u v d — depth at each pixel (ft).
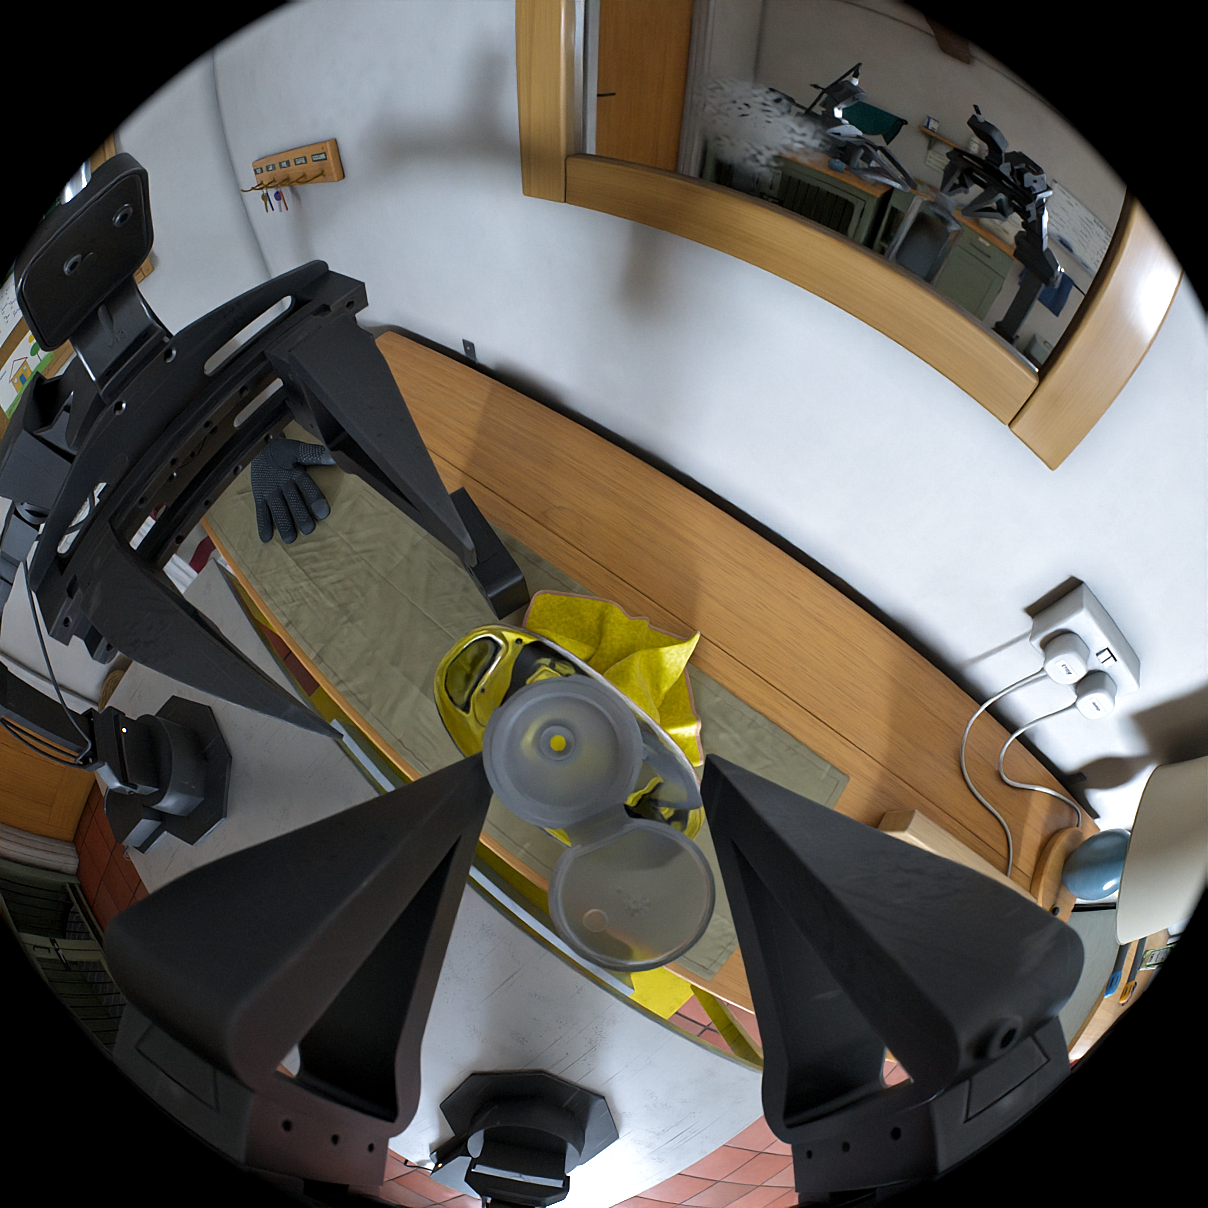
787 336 1.186
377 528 1.840
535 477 1.943
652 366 1.625
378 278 2.123
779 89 0.534
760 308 1.167
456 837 0.238
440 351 2.392
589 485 1.932
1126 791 1.081
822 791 1.477
